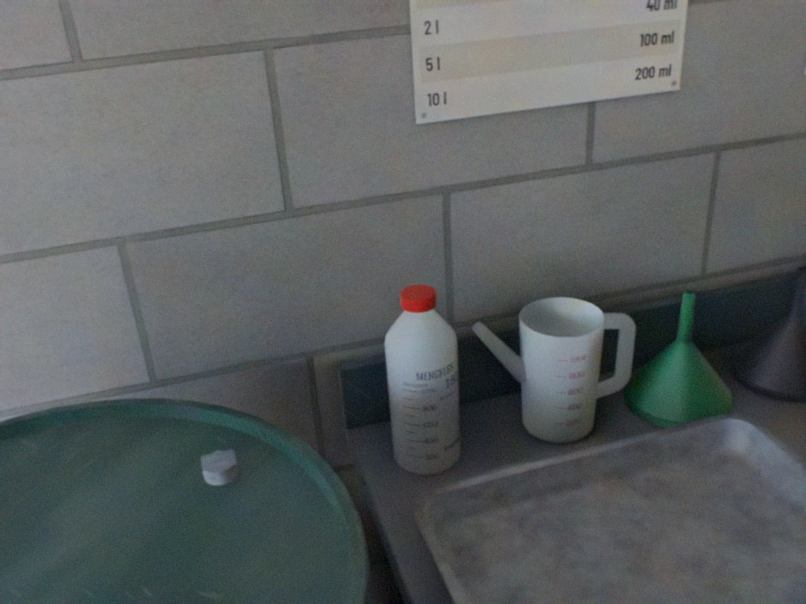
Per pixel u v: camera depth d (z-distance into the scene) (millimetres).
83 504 763
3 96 820
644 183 1085
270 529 719
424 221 1018
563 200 1061
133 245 926
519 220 1056
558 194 1055
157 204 913
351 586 633
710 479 961
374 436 1085
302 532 713
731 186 1128
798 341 1102
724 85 1053
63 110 842
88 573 683
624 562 853
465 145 988
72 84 833
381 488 990
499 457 1029
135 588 665
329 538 704
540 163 1028
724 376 1162
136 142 877
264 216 956
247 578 668
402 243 1023
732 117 1079
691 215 1131
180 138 889
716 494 937
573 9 946
